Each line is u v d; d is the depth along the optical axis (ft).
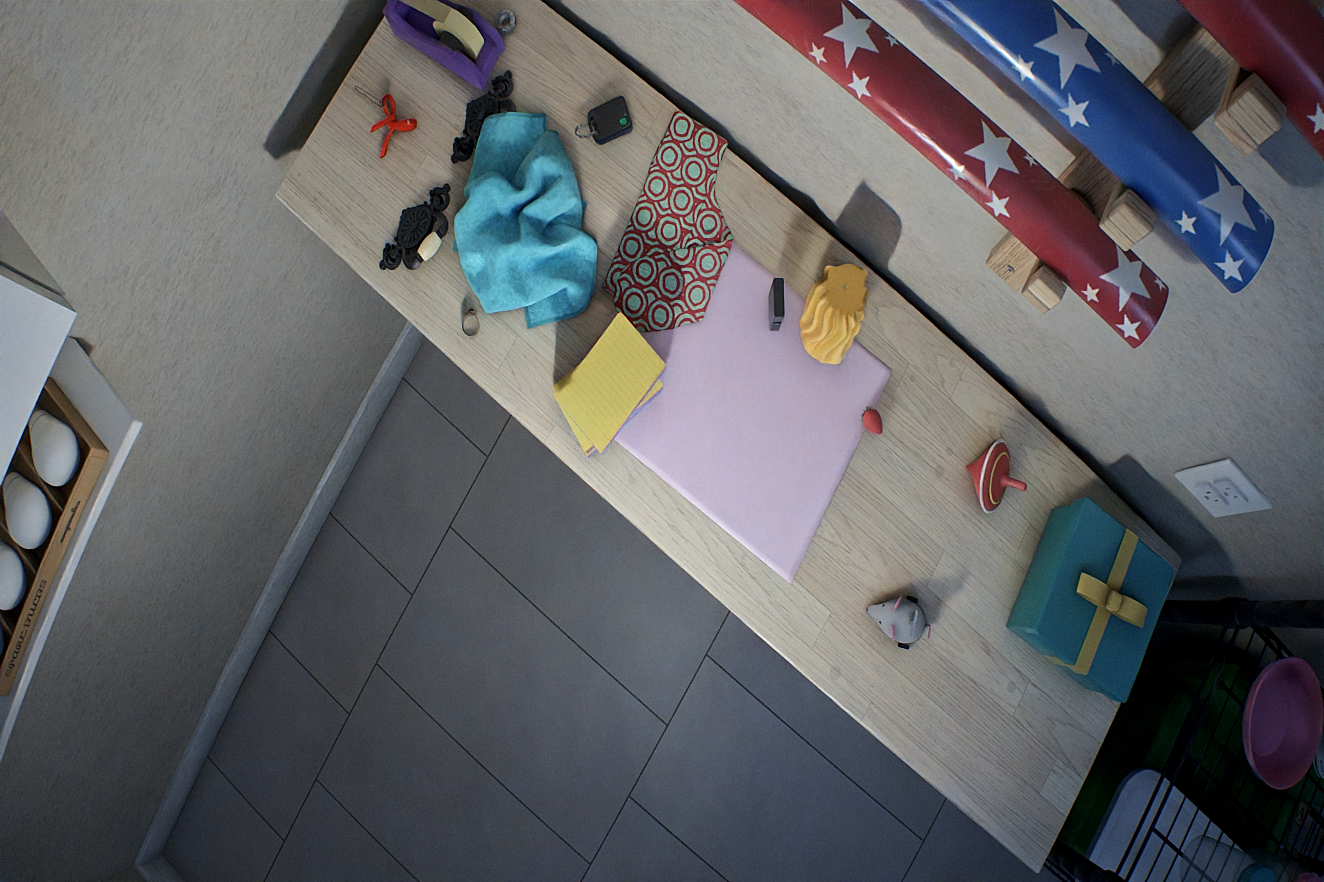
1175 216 1.576
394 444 6.388
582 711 6.183
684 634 6.238
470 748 6.156
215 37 3.057
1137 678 4.233
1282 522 2.627
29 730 3.774
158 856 5.983
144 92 2.838
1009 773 3.266
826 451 3.402
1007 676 3.306
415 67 3.581
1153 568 3.022
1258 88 1.142
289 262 4.363
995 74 2.128
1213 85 1.532
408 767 6.143
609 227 3.500
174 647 5.023
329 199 3.522
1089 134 1.596
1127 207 1.597
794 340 3.446
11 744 3.644
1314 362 1.942
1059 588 3.017
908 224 3.100
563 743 6.159
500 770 6.139
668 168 3.510
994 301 3.073
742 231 3.496
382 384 6.135
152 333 3.551
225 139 3.421
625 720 6.175
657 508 3.382
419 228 3.483
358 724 6.175
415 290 3.477
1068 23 1.558
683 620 6.248
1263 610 2.926
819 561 3.358
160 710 5.182
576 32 3.592
